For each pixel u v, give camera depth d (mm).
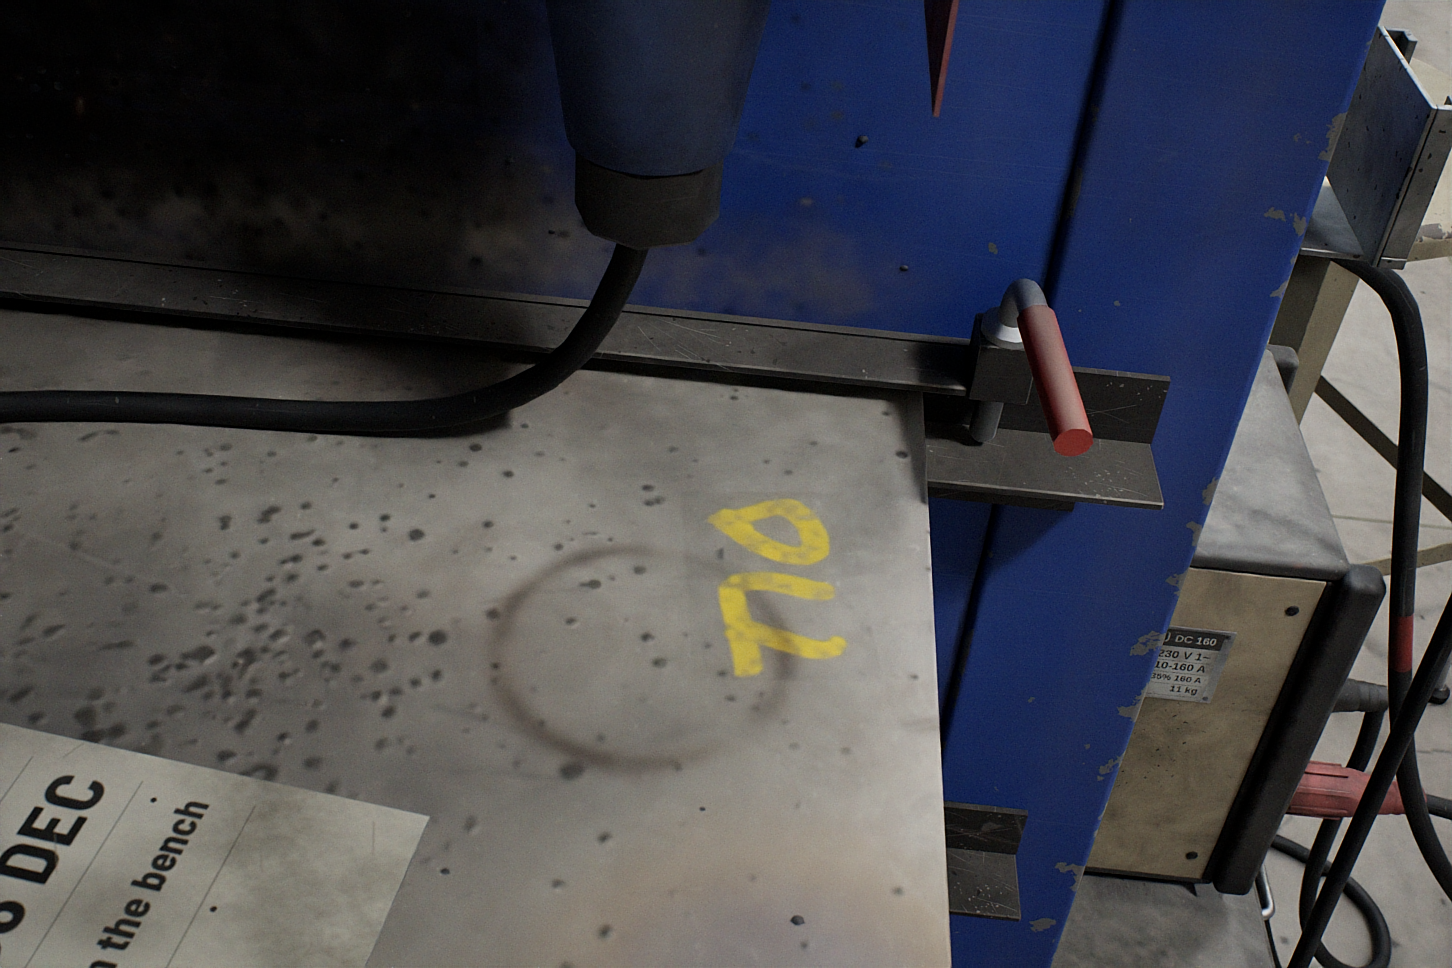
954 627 594
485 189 495
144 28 471
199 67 478
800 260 502
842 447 482
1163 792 966
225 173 499
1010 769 634
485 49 466
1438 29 3143
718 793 372
